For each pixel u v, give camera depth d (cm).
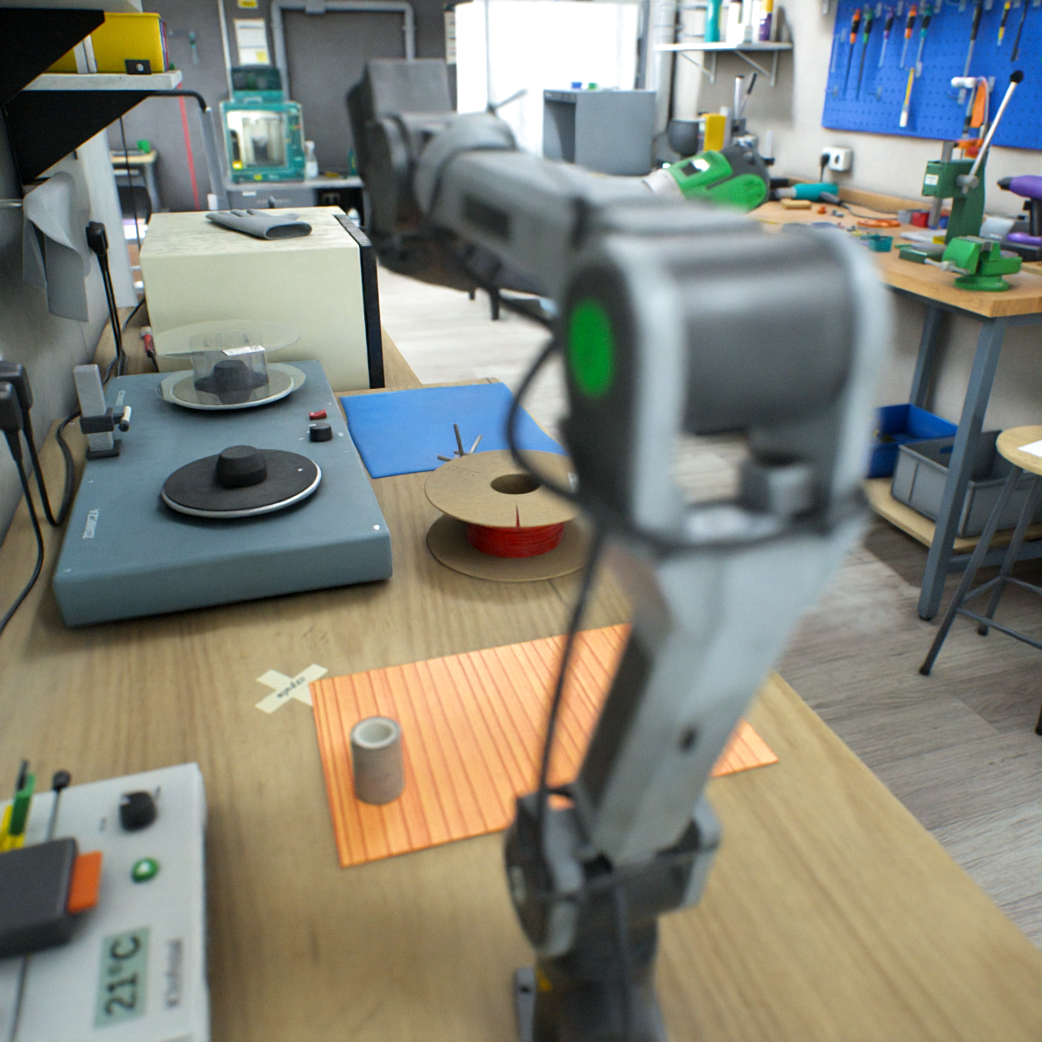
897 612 255.6
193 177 716.0
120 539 88.1
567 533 102.5
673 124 390.5
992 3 277.9
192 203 736.4
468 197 39.6
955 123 297.8
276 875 59.6
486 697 76.1
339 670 79.7
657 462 25.2
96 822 58.0
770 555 26.9
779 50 385.2
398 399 143.4
